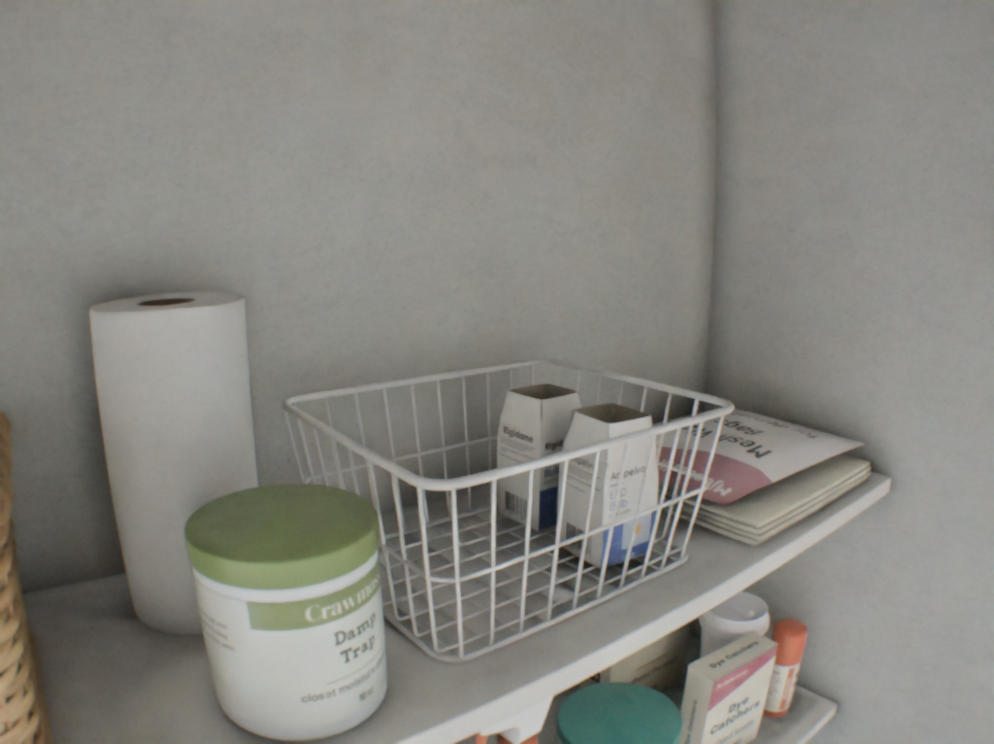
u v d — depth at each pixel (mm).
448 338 705
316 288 608
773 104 834
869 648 809
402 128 630
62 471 494
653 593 537
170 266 525
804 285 844
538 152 732
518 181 723
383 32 597
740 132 882
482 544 625
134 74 474
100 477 515
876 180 742
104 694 377
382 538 461
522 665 445
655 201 859
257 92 540
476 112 676
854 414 809
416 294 673
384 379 668
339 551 349
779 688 823
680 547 599
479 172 691
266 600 336
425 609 500
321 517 385
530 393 670
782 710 831
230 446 459
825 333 829
